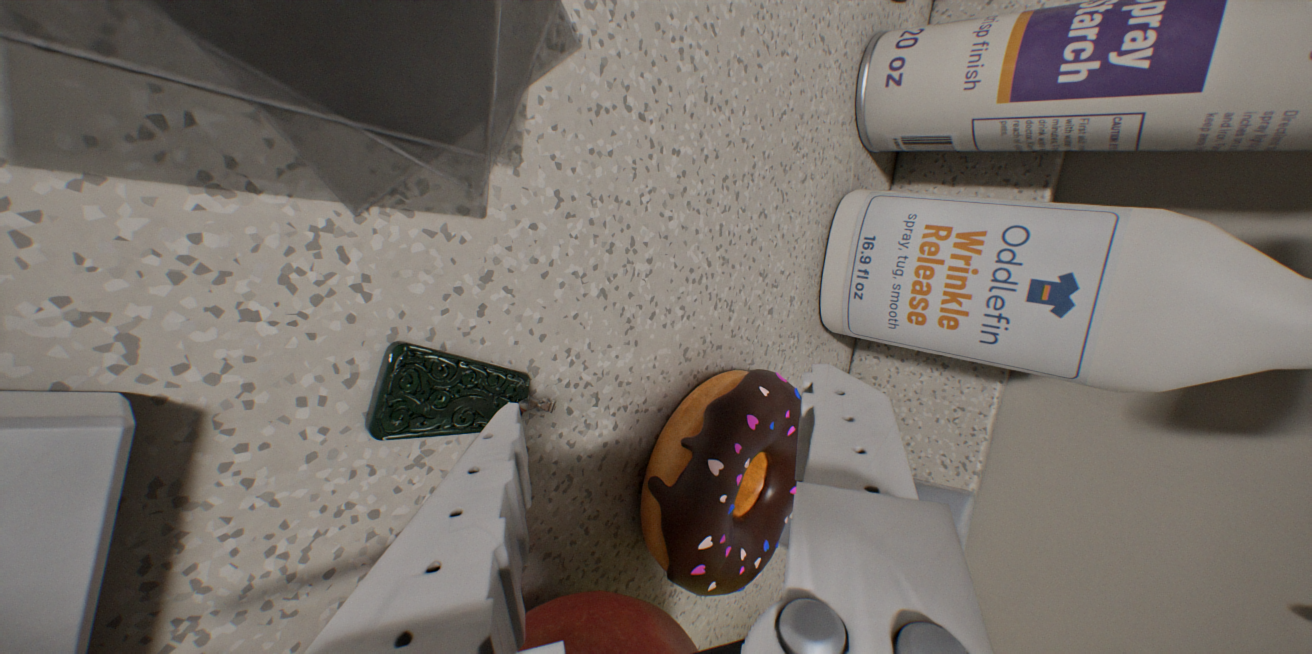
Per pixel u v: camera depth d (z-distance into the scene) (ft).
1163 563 0.893
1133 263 0.689
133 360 0.313
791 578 0.169
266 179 0.343
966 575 0.168
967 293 0.814
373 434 0.412
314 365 0.386
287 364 0.373
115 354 0.307
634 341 0.638
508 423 0.325
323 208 0.370
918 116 0.894
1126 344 0.698
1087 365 0.735
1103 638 0.935
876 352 1.147
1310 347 0.620
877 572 0.170
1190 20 0.663
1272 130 0.655
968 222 0.819
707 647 0.943
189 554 0.352
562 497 0.600
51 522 0.264
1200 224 0.677
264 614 0.394
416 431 0.439
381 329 0.416
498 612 0.223
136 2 0.286
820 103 0.858
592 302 0.575
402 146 0.401
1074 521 0.973
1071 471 0.980
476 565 0.219
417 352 0.427
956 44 0.837
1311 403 0.802
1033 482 1.016
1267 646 0.813
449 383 0.451
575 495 0.615
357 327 0.402
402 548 0.230
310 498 0.402
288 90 0.343
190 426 0.339
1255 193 0.855
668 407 0.716
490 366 0.476
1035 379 1.026
